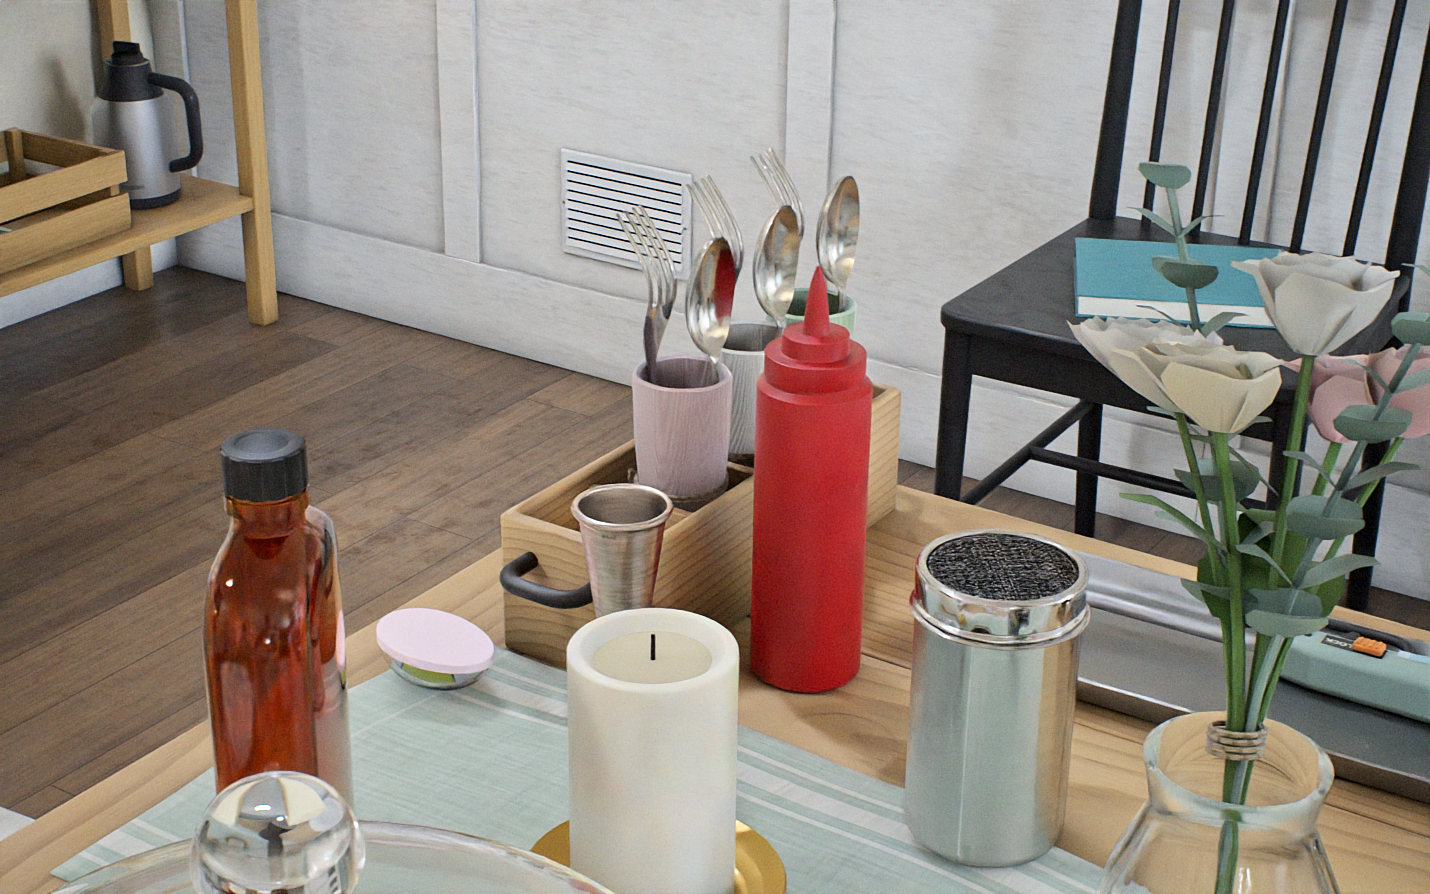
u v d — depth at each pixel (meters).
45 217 3.427
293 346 3.565
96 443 3.202
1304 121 2.693
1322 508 0.721
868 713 1.061
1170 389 0.690
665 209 3.273
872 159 3.057
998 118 2.926
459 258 3.541
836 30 3.021
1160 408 0.768
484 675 1.087
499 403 3.356
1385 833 0.972
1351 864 0.950
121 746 2.445
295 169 3.697
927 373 3.110
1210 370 0.682
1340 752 1.025
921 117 2.991
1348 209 2.699
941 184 3.008
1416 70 2.596
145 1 3.738
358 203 3.641
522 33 3.329
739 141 3.172
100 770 2.400
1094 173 2.728
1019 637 0.891
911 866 0.942
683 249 3.284
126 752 2.434
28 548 2.890
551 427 3.274
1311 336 0.728
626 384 3.427
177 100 3.786
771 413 1.025
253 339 3.591
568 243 3.401
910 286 3.091
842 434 1.023
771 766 1.013
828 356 1.017
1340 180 2.692
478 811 0.978
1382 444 2.660
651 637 0.870
